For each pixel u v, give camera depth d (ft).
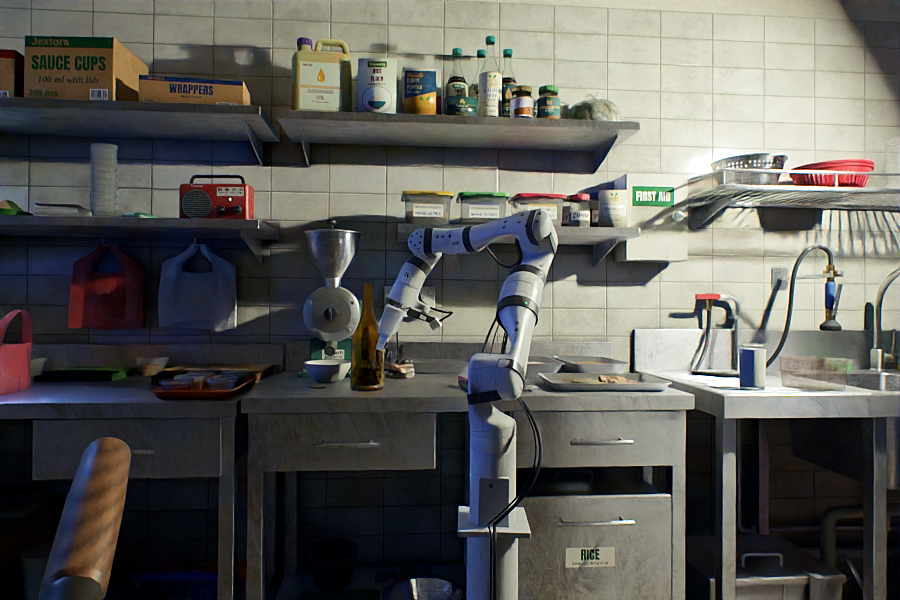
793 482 7.189
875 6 7.332
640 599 5.035
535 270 4.339
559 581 4.980
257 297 6.695
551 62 6.994
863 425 5.551
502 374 3.705
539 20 6.987
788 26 7.238
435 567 6.690
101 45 5.741
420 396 4.867
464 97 6.116
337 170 6.781
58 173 6.534
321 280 6.754
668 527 5.061
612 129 6.139
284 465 4.793
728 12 7.177
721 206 6.445
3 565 5.180
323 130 6.250
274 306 6.709
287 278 6.724
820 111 7.261
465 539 6.645
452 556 6.846
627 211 6.226
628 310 7.042
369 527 6.772
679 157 7.110
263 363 6.636
